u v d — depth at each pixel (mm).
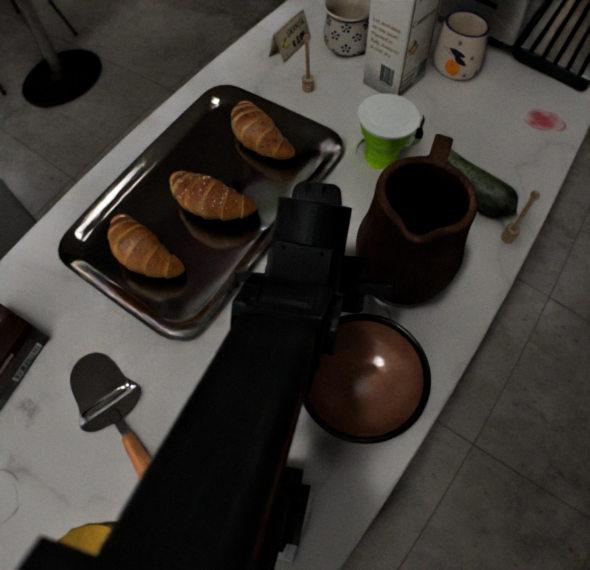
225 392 234
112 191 698
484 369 1512
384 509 1342
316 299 323
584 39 850
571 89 793
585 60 822
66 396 582
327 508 520
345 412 537
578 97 784
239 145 742
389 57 714
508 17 755
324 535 507
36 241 684
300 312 306
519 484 1352
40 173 1925
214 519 167
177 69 2164
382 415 532
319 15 890
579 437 1401
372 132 634
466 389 1487
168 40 2266
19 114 2092
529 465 1375
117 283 645
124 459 548
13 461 547
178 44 2248
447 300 624
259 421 218
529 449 1395
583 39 850
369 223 527
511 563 1256
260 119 696
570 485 1340
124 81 2146
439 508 1336
